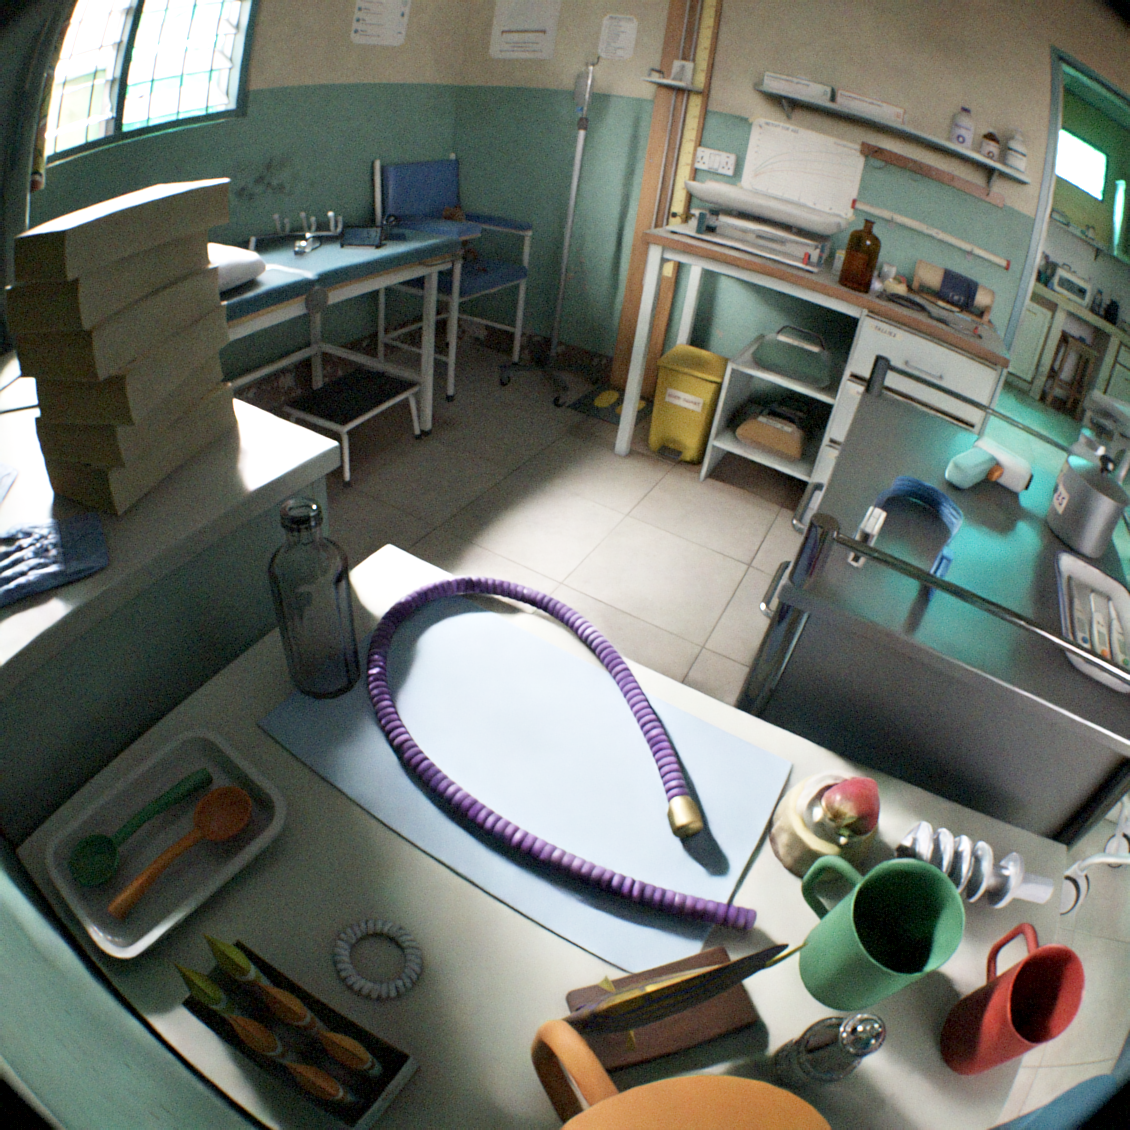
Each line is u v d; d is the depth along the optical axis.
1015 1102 0.621
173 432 0.510
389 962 0.340
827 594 0.479
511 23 2.133
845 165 1.916
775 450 2.152
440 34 2.129
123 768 0.404
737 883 0.411
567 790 0.459
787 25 1.694
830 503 0.586
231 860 0.354
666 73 2.002
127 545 0.439
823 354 1.963
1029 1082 0.657
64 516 0.454
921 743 0.515
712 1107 0.158
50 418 0.411
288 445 0.574
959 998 0.323
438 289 2.361
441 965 0.344
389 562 0.635
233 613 0.547
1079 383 3.986
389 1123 0.249
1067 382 4.131
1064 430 3.705
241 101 1.601
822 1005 0.334
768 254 1.816
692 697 0.546
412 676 0.525
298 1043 0.281
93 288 0.362
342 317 2.541
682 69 1.934
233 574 0.531
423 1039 0.302
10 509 0.449
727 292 2.400
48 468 0.460
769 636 0.516
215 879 0.340
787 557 2.018
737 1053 0.308
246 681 0.495
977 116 1.541
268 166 1.846
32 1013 0.105
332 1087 0.200
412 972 0.329
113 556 0.427
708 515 2.147
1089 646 0.442
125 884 0.330
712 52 1.874
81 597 0.388
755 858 0.428
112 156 1.288
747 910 0.378
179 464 0.527
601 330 2.745
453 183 2.507
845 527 0.557
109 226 0.351
